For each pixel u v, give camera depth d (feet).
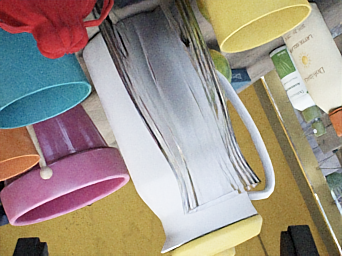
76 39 1.237
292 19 1.890
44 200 2.430
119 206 8.845
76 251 8.290
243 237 2.196
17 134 2.092
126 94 2.254
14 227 7.991
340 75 2.825
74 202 2.855
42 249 0.605
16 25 1.223
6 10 1.202
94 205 8.658
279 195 10.345
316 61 2.867
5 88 1.578
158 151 2.204
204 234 2.175
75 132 2.545
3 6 1.199
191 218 2.195
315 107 3.372
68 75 1.609
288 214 10.296
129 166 2.308
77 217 8.470
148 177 2.230
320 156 24.769
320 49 2.855
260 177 10.283
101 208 8.694
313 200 10.664
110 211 8.746
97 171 2.482
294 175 10.652
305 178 10.769
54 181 2.432
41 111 1.801
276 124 10.864
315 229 10.464
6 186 2.512
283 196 10.380
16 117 1.771
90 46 2.332
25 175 2.457
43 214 2.801
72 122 2.565
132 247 8.717
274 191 10.323
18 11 1.205
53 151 2.486
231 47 1.891
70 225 8.379
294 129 10.923
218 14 1.761
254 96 10.859
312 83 2.905
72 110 2.603
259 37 1.929
